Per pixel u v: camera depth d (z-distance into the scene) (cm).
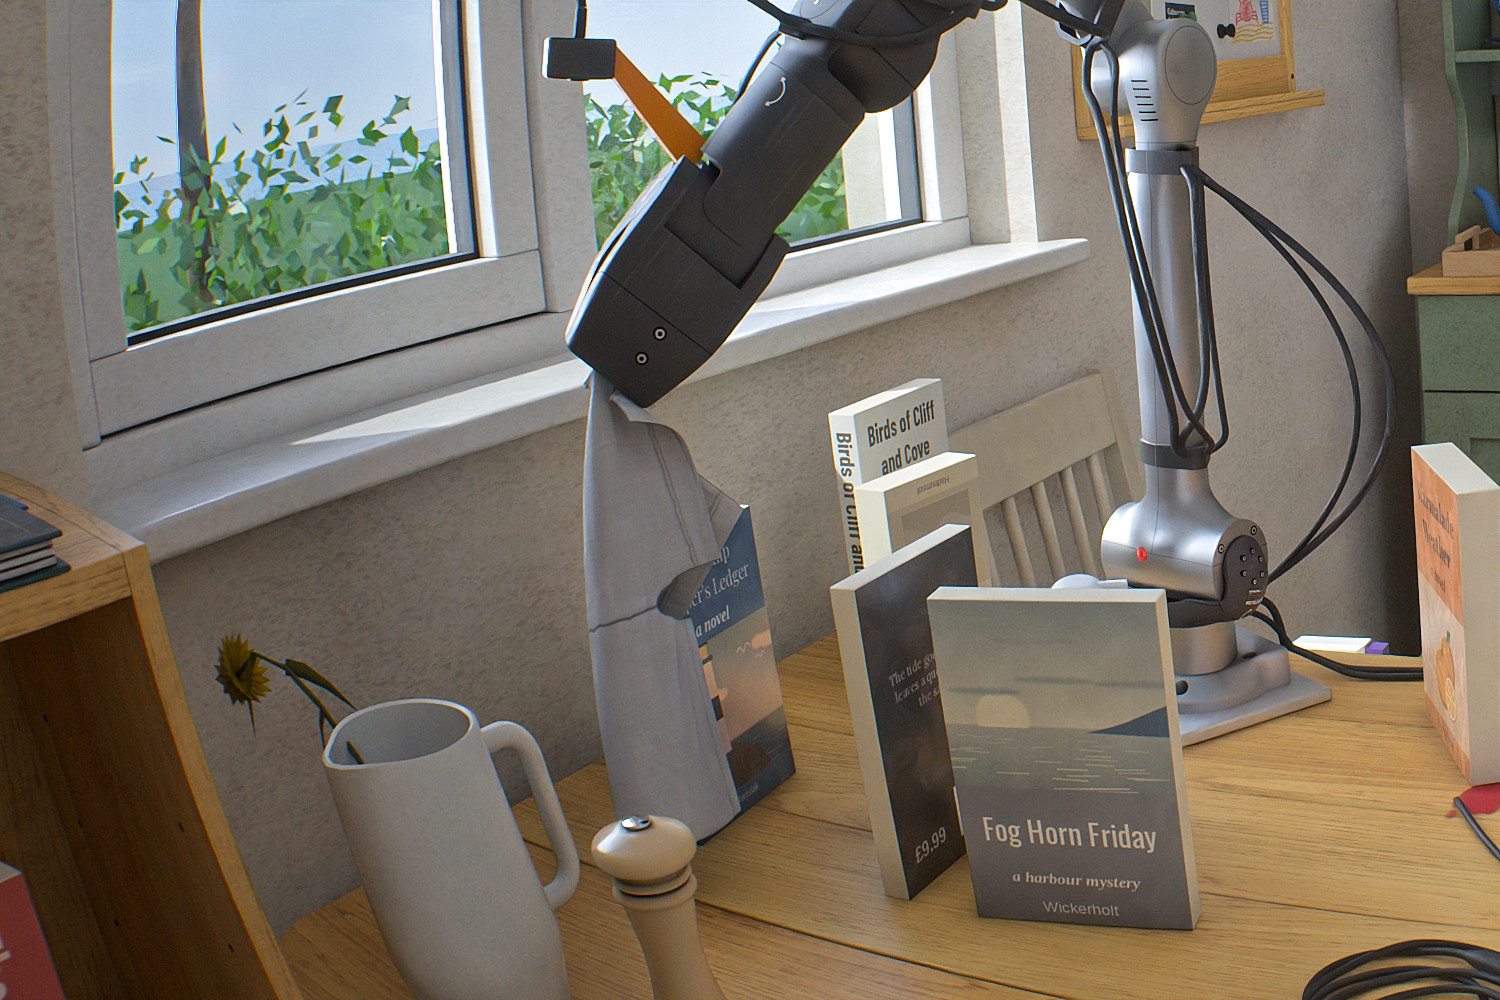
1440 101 291.4
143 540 66.3
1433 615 110.1
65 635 50.0
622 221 88.0
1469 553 101.1
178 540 69.7
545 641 107.9
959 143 177.6
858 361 147.0
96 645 47.8
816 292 147.7
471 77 114.2
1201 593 114.9
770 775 104.5
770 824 99.5
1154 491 116.7
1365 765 107.9
